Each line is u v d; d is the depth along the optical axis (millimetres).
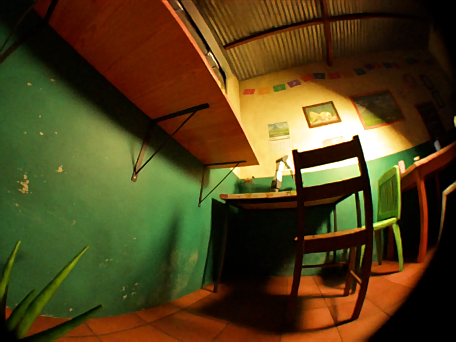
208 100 581
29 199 263
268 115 2076
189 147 931
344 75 1576
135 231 545
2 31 181
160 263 598
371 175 919
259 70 2516
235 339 239
